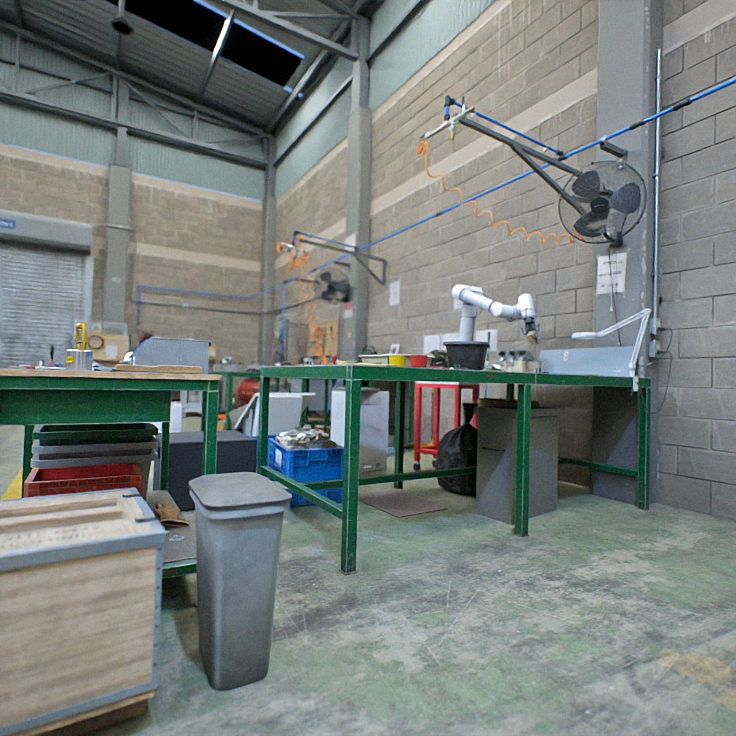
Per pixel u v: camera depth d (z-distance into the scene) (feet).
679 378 10.495
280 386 27.742
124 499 4.345
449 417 17.137
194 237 32.517
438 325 17.838
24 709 3.024
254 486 4.312
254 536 4.022
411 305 19.388
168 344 5.420
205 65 28.852
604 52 11.585
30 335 27.556
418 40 19.569
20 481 11.187
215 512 3.845
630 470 10.463
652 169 10.773
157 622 3.461
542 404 13.644
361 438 13.081
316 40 21.712
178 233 31.985
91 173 29.355
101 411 4.943
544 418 9.636
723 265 9.837
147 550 3.431
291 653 4.536
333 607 5.469
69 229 27.480
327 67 26.786
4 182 27.133
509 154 15.056
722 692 4.132
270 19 20.575
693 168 10.395
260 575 4.063
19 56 26.932
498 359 13.131
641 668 4.451
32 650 3.048
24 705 3.024
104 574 3.277
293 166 31.481
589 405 12.360
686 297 10.429
